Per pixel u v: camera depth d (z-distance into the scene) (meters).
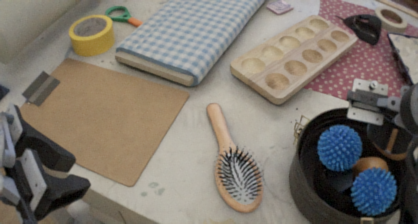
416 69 0.711
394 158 0.479
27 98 0.652
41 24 0.697
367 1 0.970
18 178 0.220
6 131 0.234
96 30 0.818
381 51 0.790
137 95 0.674
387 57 0.775
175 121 0.633
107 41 0.764
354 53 0.779
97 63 0.746
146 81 0.701
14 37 0.628
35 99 0.654
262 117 0.641
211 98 0.673
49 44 0.802
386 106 0.339
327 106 0.660
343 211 0.491
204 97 0.675
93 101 0.662
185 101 0.665
